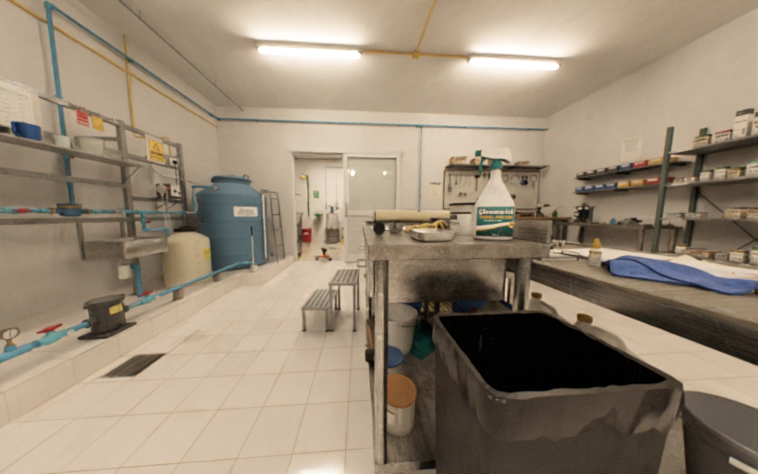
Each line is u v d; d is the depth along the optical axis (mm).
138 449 790
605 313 1893
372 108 3642
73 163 1788
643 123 2621
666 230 2429
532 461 297
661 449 312
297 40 2225
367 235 733
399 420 647
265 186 3744
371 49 2345
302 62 2546
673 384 300
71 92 1777
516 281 578
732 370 1199
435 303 1445
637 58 2473
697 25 2043
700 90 2182
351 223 3876
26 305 1532
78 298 1815
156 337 1513
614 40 2219
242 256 2826
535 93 3187
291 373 1171
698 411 570
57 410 947
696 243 2213
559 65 2522
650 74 2556
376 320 550
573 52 2384
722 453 458
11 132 1239
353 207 3892
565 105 3533
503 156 572
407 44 2275
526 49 2342
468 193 4003
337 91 3143
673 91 2370
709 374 1168
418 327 1259
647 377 333
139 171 2324
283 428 869
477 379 310
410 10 1897
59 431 856
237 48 2334
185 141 2940
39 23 1601
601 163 3078
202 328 1633
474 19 1984
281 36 2176
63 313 1571
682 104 2304
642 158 2632
